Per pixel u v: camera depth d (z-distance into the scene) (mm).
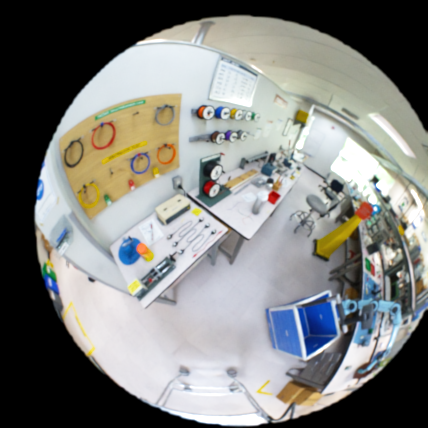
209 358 798
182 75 354
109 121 242
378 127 992
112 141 317
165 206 891
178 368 591
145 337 731
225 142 1164
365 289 832
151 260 690
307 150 4602
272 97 1137
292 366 772
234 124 1069
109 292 866
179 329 958
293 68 888
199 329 1023
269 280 1599
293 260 1881
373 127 1204
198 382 505
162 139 613
